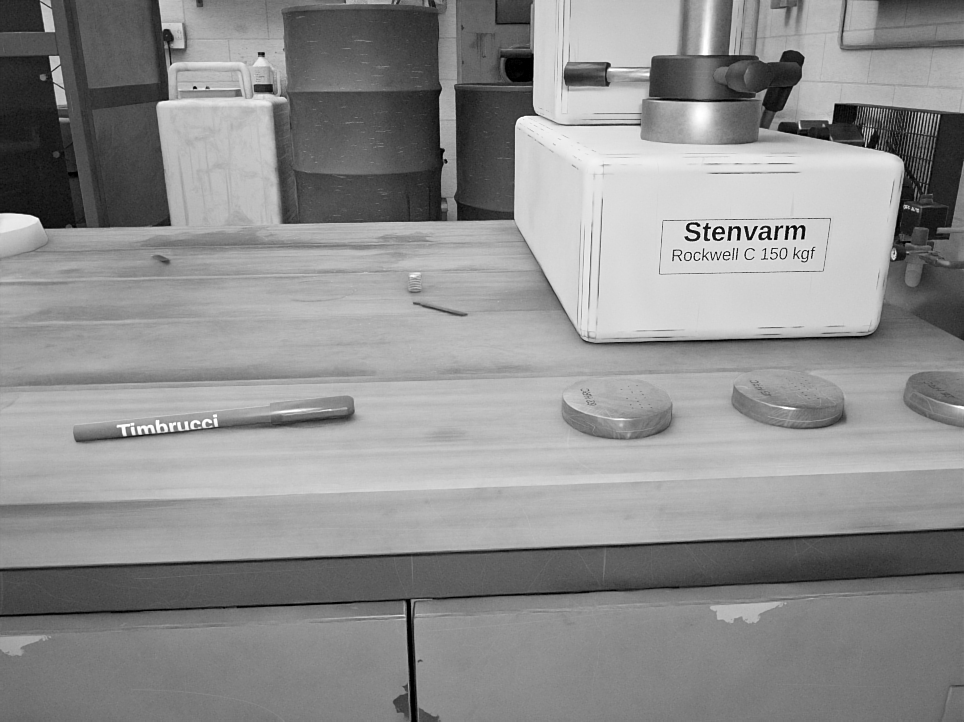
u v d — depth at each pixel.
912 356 0.539
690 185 0.523
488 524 0.387
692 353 0.546
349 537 0.384
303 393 0.482
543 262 0.723
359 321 0.617
